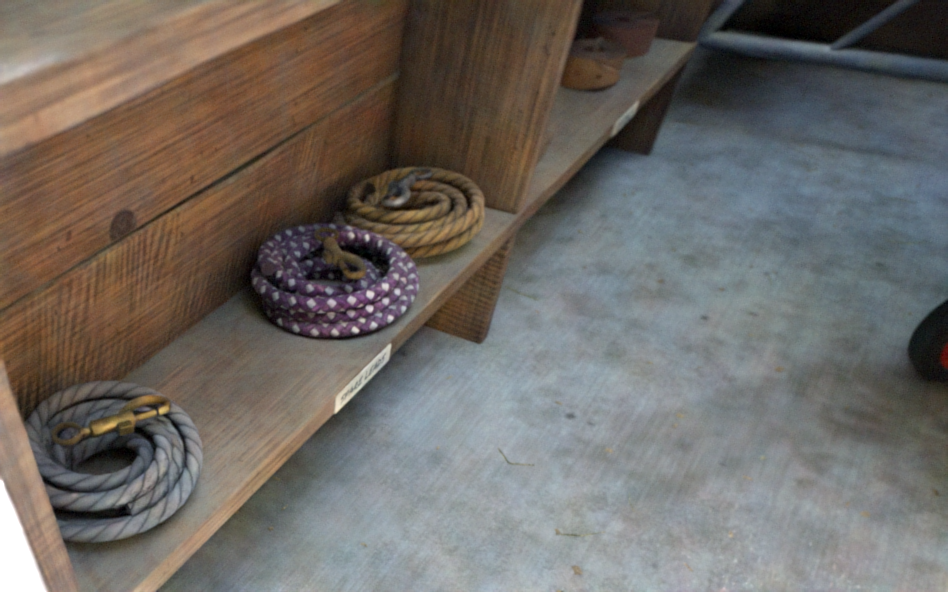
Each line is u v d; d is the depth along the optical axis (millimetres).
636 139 1284
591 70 1019
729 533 719
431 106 784
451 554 715
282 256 683
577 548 715
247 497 563
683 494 756
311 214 772
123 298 593
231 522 754
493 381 890
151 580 497
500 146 769
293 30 611
